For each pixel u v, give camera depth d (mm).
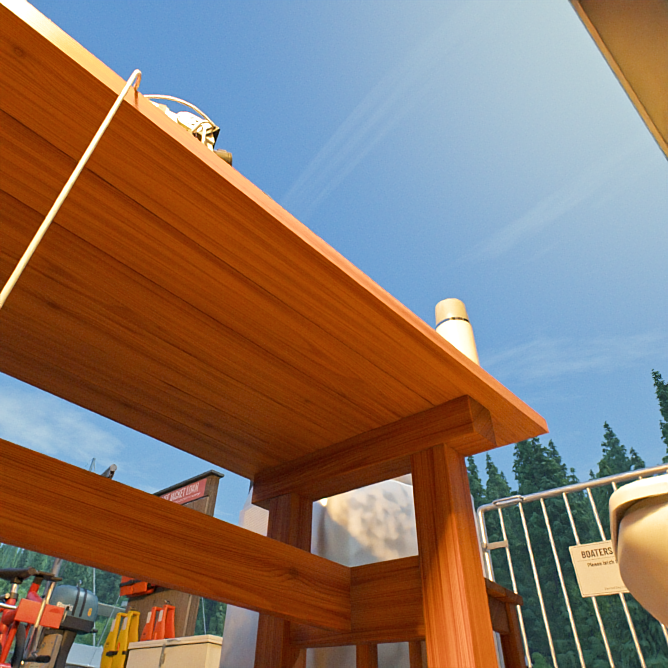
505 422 1181
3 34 601
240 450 1397
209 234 813
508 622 1220
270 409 1217
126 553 779
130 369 1130
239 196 753
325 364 1060
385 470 1213
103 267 889
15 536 688
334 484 1299
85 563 756
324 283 878
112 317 994
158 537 826
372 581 1068
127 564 773
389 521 1738
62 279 921
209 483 4351
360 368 1061
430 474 1073
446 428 1096
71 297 957
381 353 1017
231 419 1268
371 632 1012
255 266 859
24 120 685
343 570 1074
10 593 2300
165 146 698
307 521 1344
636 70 2611
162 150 703
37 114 676
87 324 1017
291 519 1309
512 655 1182
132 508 817
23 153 724
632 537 683
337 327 965
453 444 1091
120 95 599
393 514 1761
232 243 824
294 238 806
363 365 1052
